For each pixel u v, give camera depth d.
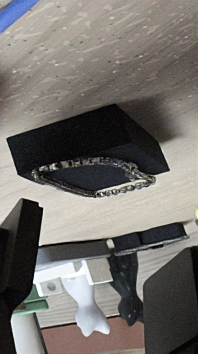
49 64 0.151
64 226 0.442
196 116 0.223
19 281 0.148
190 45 0.156
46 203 0.337
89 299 0.645
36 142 0.198
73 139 0.193
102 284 0.872
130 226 0.525
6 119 0.186
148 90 0.184
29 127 0.198
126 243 0.576
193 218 0.566
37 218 0.171
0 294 0.146
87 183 0.233
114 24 0.136
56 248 0.533
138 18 0.135
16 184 0.276
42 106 0.180
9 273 0.150
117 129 0.187
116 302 0.847
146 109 0.203
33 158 0.197
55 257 0.527
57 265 0.552
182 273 0.179
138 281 0.808
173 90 0.189
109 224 0.482
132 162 0.213
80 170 0.209
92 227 0.479
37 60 0.147
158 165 0.226
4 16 0.115
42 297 0.753
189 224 0.614
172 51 0.158
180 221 0.568
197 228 0.678
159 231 0.566
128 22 0.136
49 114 0.189
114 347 0.846
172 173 0.324
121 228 0.526
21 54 0.142
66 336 0.944
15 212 0.175
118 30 0.139
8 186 0.277
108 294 0.861
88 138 0.190
